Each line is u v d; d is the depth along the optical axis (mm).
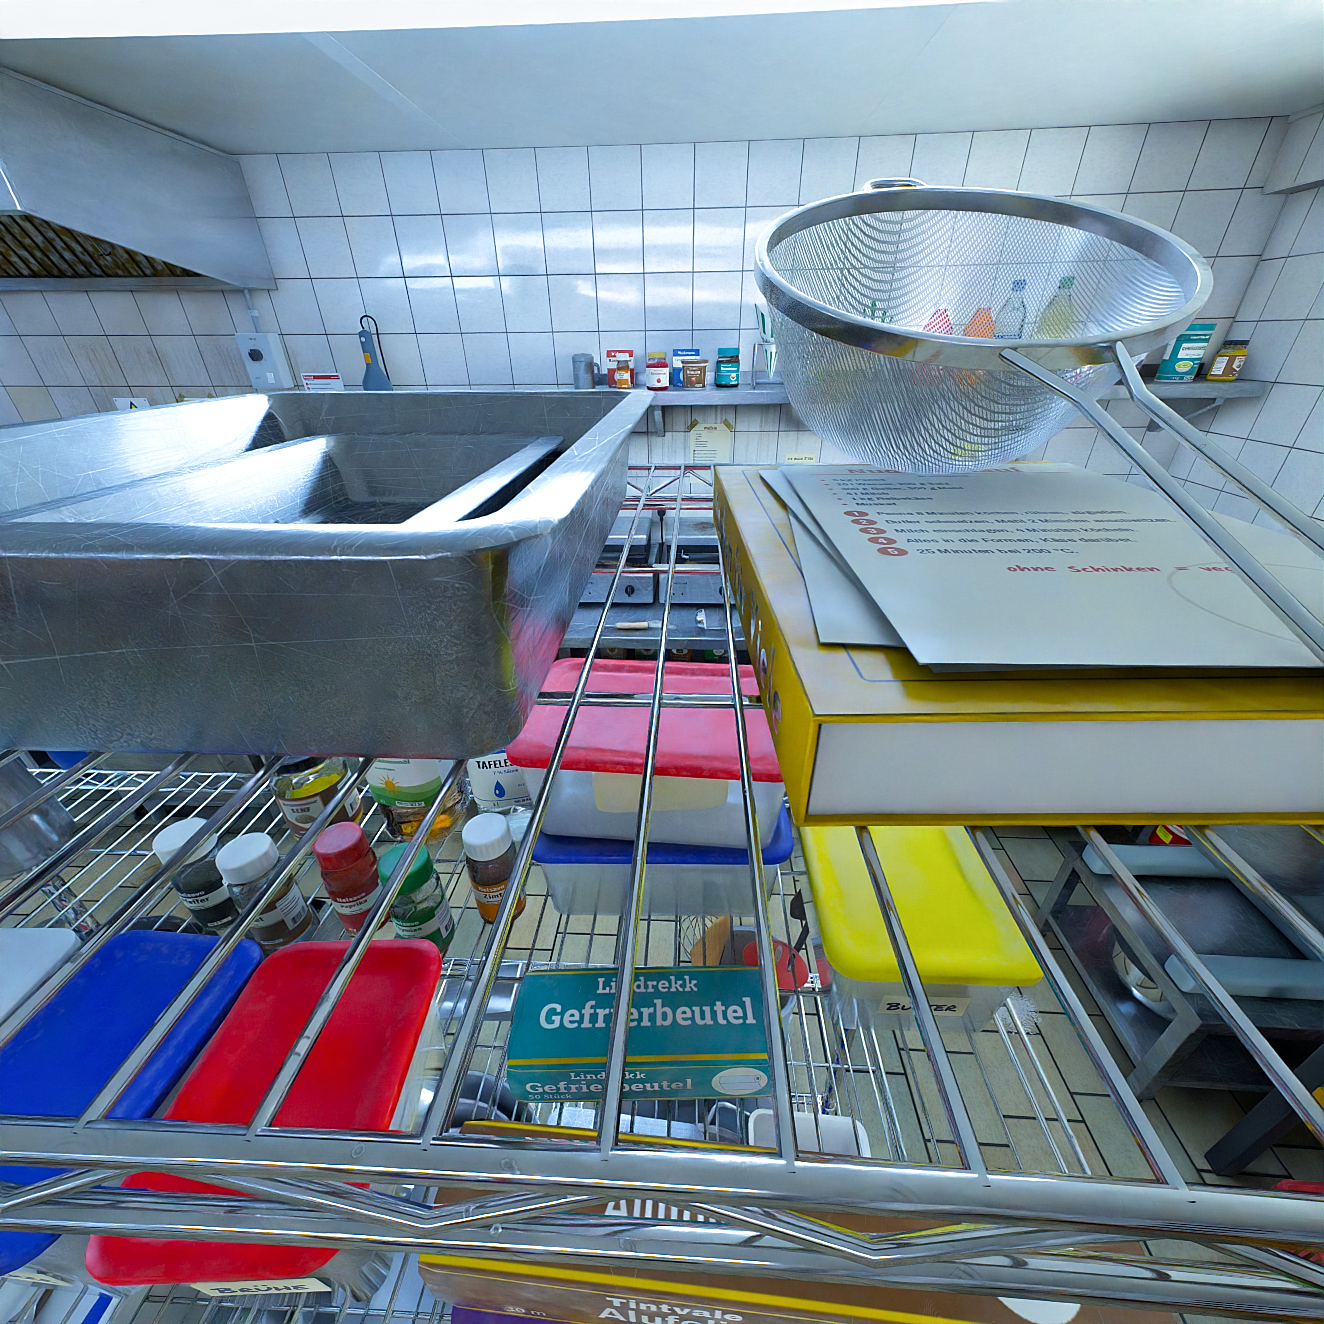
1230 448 1859
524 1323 277
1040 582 158
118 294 1993
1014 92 1402
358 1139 80
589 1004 409
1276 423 1717
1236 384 1710
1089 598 148
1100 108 1522
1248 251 1772
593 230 1827
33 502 238
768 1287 245
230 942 107
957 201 300
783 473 294
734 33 1098
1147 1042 1476
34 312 2036
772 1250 89
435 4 767
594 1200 81
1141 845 1612
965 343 197
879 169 1717
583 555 226
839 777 124
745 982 422
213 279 1857
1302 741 118
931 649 125
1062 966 1785
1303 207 1661
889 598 150
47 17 798
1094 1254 90
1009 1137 380
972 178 1717
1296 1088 84
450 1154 78
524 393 366
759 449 2131
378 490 365
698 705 181
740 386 1921
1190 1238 72
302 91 1335
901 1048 1588
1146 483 2123
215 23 806
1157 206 1729
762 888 115
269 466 302
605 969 432
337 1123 297
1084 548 182
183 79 1274
